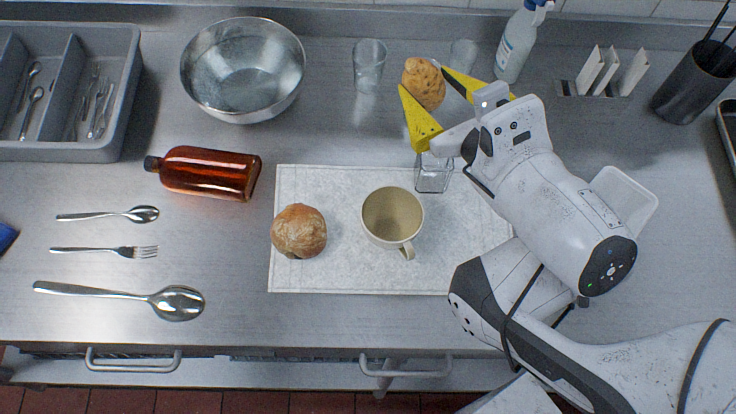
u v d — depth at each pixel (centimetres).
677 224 101.6
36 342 87.5
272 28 107.6
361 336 89.6
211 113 98.9
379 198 95.7
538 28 115.8
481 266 58.4
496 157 54.7
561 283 56.9
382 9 112.0
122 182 100.3
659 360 41.6
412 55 117.2
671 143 110.0
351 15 113.0
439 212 100.2
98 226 96.2
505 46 107.8
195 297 90.2
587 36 117.7
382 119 109.3
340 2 112.7
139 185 100.2
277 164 103.5
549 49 119.9
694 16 114.8
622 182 97.5
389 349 89.5
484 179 57.4
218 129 106.5
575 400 47.3
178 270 93.2
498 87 55.6
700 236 100.7
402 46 118.2
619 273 50.8
